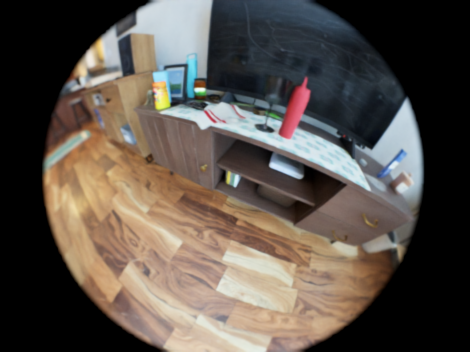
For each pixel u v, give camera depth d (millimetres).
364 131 347
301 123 540
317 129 532
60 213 418
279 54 328
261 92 470
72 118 1333
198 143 474
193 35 484
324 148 382
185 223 680
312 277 497
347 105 331
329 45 220
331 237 520
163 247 556
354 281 422
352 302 319
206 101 586
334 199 361
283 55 325
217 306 388
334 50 223
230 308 386
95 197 638
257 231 702
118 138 899
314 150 354
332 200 368
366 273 437
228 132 371
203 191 863
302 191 502
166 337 219
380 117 268
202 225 689
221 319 341
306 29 215
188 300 389
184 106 499
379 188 272
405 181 224
